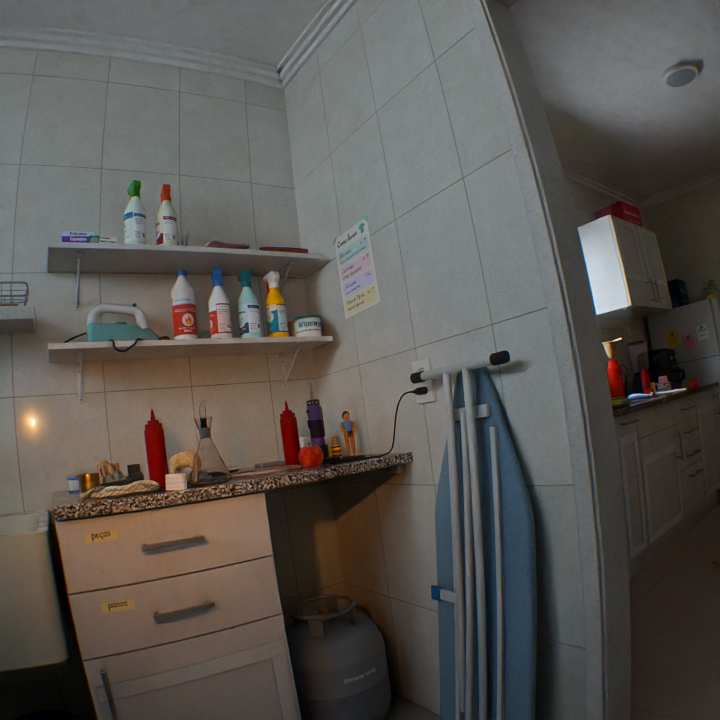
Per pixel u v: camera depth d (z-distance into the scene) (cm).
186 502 112.6
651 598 194.6
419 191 143.7
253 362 184.2
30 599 88.3
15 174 144.4
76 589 96.2
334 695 131.3
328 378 190.1
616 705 96.2
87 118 161.4
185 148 182.3
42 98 152.0
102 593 99.2
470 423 119.6
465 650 115.6
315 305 195.9
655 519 231.5
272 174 202.6
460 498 126.9
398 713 148.0
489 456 119.9
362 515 175.1
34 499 134.3
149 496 108.0
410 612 154.3
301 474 130.3
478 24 117.6
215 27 174.4
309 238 198.0
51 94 154.1
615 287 305.2
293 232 203.5
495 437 117.7
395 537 159.8
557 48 206.8
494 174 120.1
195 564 112.5
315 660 134.0
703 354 327.3
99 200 160.8
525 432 116.6
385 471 158.1
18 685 117.7
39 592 89.8
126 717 94.7
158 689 100.6
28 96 149.0
